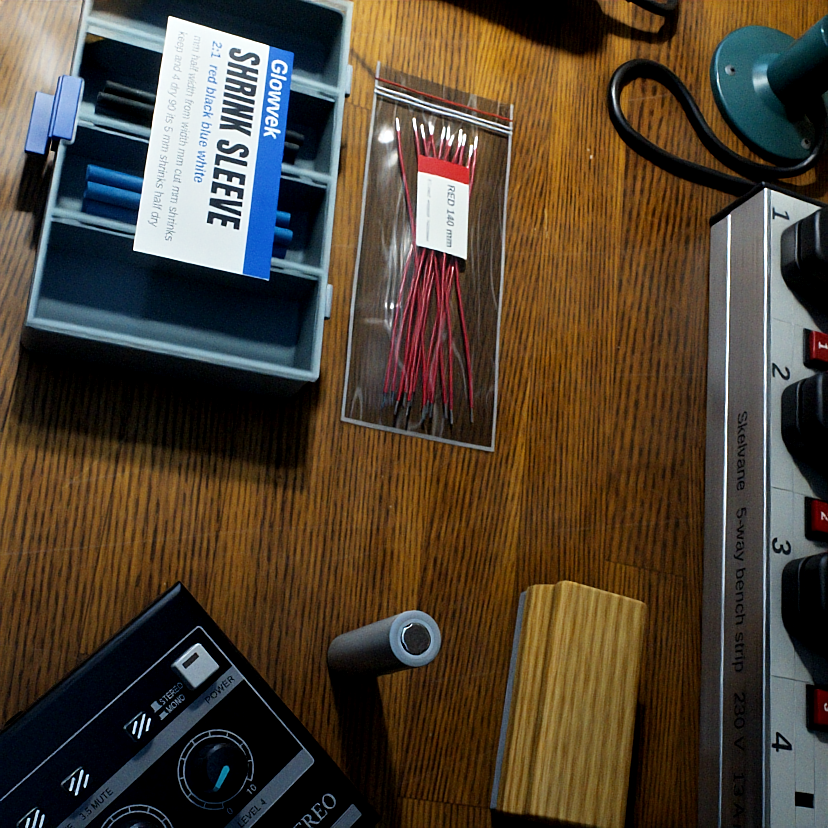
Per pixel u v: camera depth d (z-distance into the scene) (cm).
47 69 46.1
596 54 57.6
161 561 42.3
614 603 45.3
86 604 40.8
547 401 50.7
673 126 58.3
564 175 54.7
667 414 53.0
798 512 48.9
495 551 47.6
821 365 51.6
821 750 45.9
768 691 45.7
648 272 54.9
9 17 46.1
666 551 50.8
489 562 47.4
